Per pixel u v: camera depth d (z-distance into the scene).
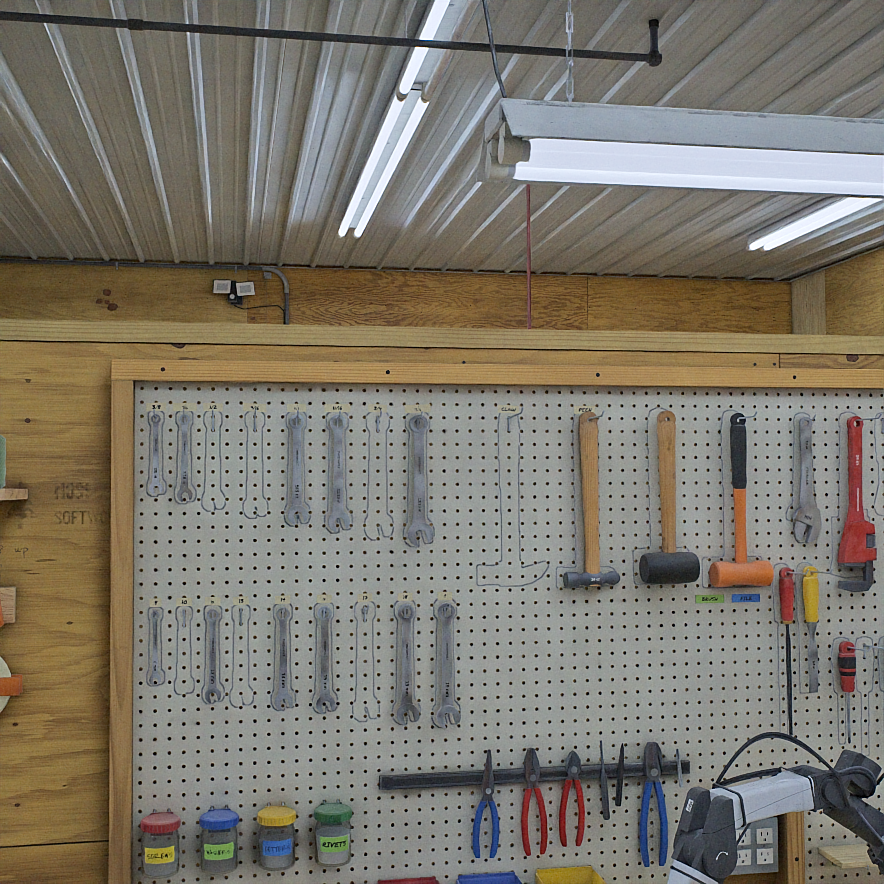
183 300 7.872
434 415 2.220
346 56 4.156
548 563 2.290
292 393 2.172
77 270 7.753
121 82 4.419
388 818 2.175
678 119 1.803
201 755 2.118
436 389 2.223
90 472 2.138
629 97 4.612
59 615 2.119
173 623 2.117
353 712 2.171
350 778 2.165
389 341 2.244
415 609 2.199
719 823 1.878
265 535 2.153
